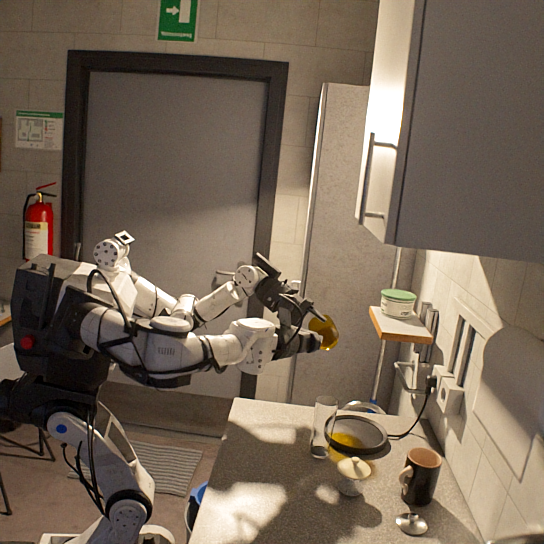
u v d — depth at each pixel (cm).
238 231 252.0
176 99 239.9
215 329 264.6
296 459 117.4
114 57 229.4
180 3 222.1
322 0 217.3
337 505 101.2
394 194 79.0
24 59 233.7
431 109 75.5
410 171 77.9
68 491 216.6
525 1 70.5
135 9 224.6
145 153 247.1
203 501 98.5
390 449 125.3
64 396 123.6
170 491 225.3
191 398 274.8
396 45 86.0
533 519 75.4
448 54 73.4
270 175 236.2
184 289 261.1
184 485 231.2
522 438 62.5
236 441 122.9
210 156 244.9
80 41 229.8
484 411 76.6
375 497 104.8
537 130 74.7
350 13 217.6
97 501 123.7
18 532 186.8
